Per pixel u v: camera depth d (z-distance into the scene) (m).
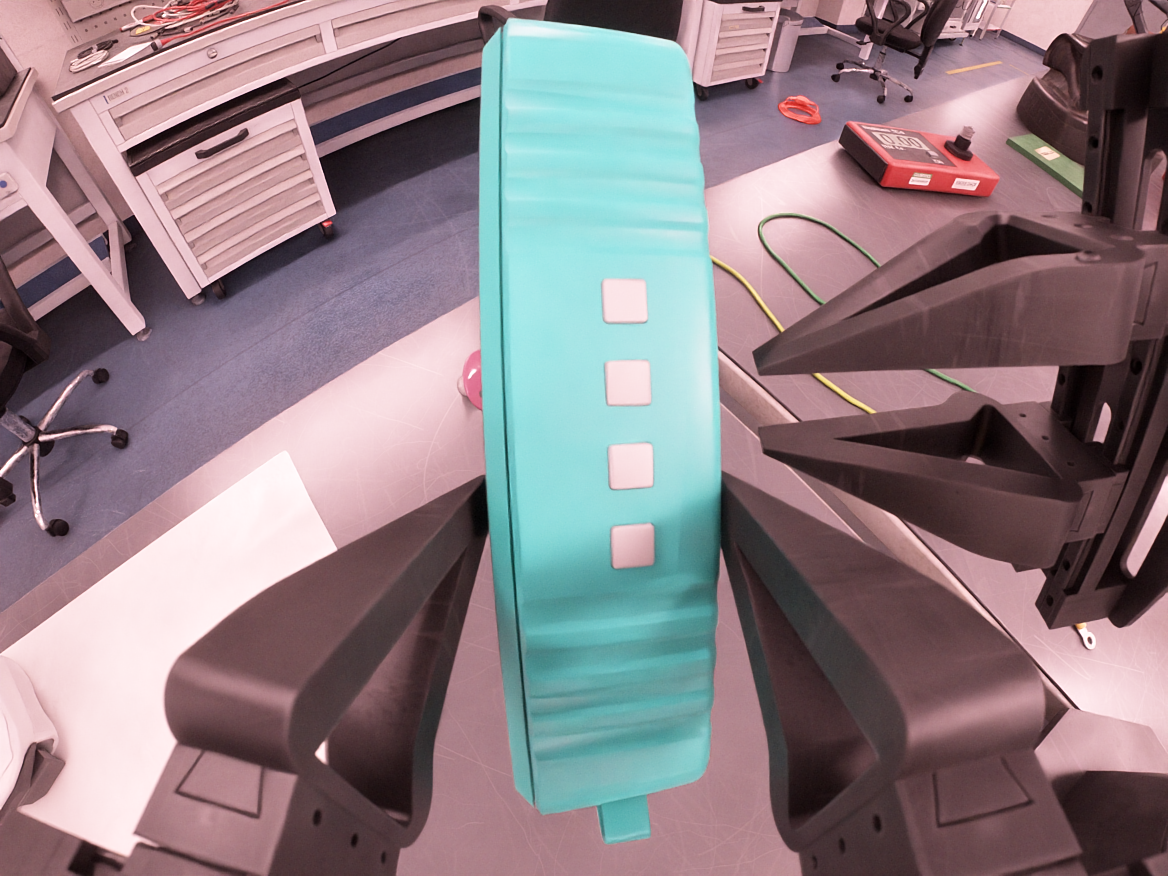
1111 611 0.105
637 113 0.095
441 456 0.335
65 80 0.928
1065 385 0.103
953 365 0.084
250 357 1.458
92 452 1.257
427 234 1.761
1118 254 0.061
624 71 0.094
